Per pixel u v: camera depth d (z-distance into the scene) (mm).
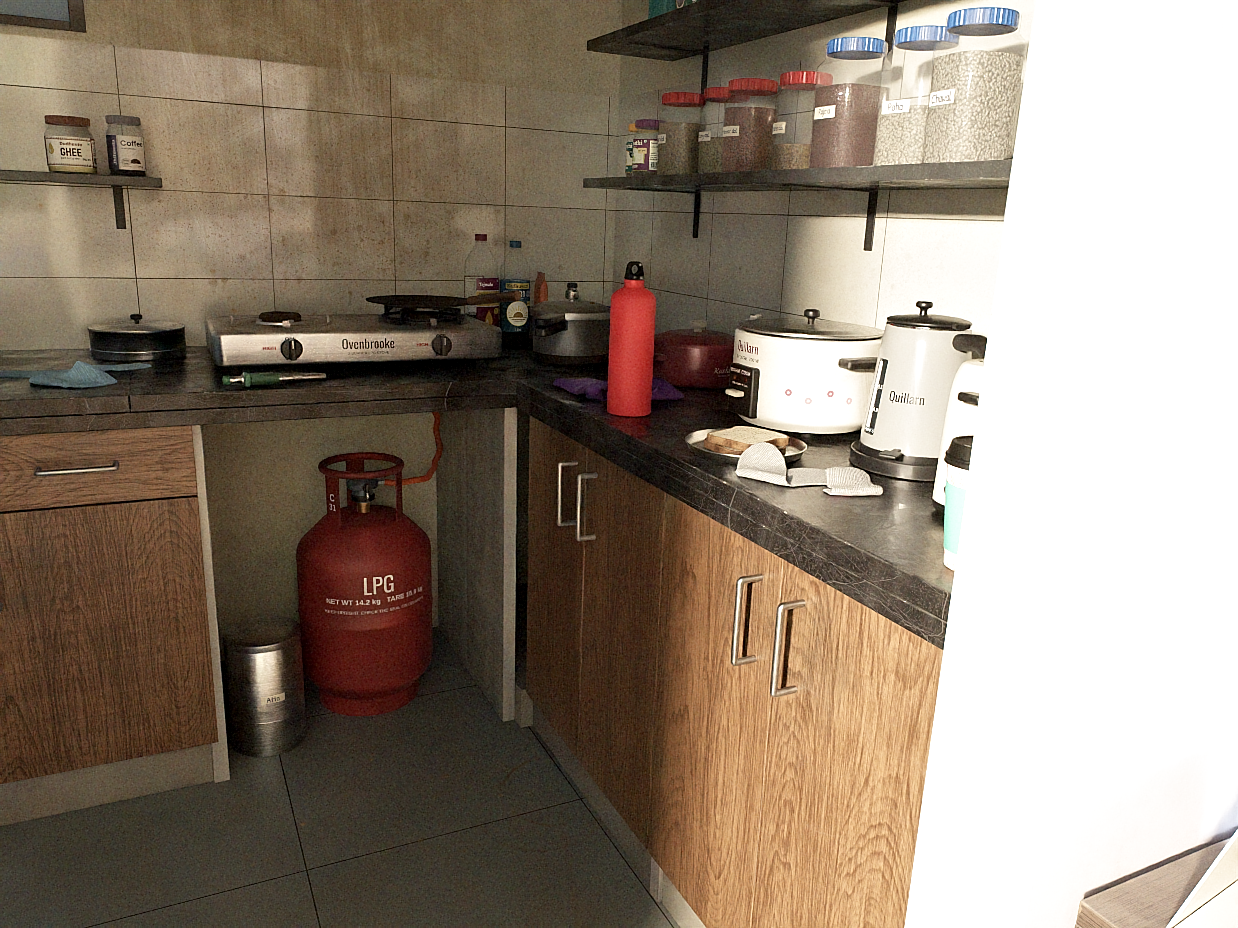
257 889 1652
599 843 1811
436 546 2659
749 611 1276
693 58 2209
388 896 1648
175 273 2190
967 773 852
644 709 1599
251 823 1827
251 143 2193
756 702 1279
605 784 1780
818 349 1467
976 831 848
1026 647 780
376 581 2113
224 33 2113
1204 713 857
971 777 848
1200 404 736
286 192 2253
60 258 2081
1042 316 739
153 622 1795
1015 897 813
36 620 1703
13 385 1699
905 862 1033
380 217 2365
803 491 1231
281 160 2230
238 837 1785
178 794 1907
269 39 2156
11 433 1591
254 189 2220
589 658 1801
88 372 1741
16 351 2063
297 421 2400
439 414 2450
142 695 1821
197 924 1567
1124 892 825
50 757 1773
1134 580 756
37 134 2006
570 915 1621
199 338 2248
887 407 1322
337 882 1677
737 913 1372
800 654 1178
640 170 2095
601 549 1707
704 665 1400
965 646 841
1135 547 745
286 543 2466
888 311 1689
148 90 2076
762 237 2019
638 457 1488
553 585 1943
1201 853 882
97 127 2051
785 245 1948
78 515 1691
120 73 2045
